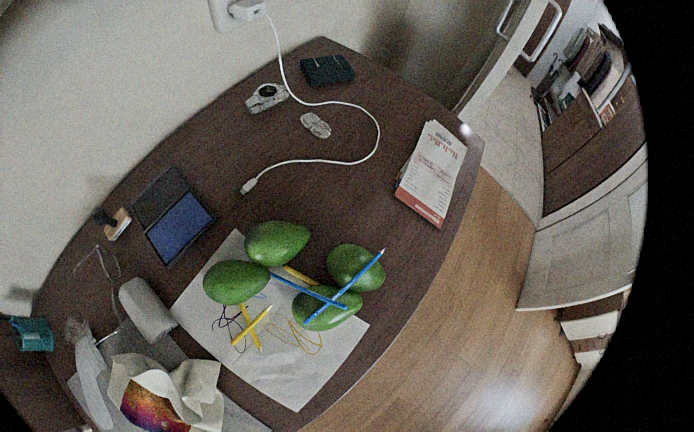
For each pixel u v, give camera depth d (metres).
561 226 0.629
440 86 1.065
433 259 0.271
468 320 0.771
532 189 1.093
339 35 0.616
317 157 0.350
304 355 0.222
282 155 0.352
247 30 0.367
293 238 0.251
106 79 0.220
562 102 0.973
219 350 0.223
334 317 0.203
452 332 0.758
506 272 0.852
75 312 0.217
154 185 0.329
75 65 0.165
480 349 0.665
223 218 0.307
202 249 0.287
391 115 0.391
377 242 0.288
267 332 0.237
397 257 0.277
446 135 0.365
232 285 0.218
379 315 0.243
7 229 0.133
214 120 0.389
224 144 0.364
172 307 0.247
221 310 0.249
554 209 0.811
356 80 0.435
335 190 0.324
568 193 0.680
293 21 0.436
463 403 0.499
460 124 0.387
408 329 0.805
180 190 0.324
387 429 0.527
